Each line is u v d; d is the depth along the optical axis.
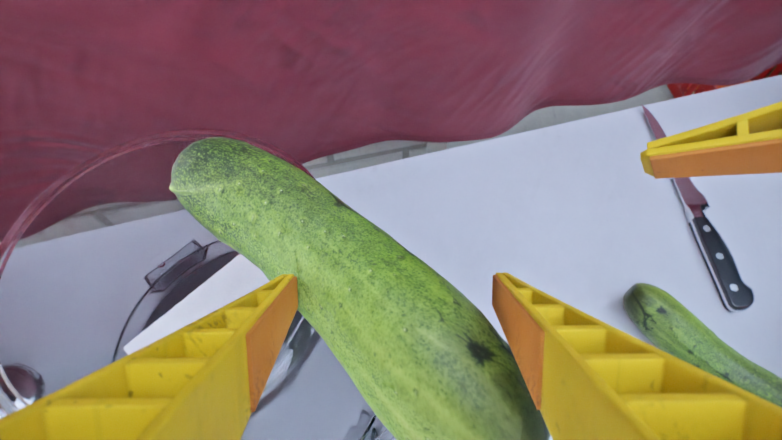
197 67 0.423
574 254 0.527
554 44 0.529
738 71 0.626
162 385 0.093
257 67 0.445
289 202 0.172
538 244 0.533
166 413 0.073
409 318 0.143
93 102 0.437
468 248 0.532
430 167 0.585
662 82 0.642
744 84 0.647
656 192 0.565
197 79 0.434
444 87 0.527
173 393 0.093
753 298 0.486
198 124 0.480
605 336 0.109
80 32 0.379
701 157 0.123
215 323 0.120
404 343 0.140
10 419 0.072
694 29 0.565
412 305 0.145
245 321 0.115
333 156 0.719
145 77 0.424
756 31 0.575
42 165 0.494
